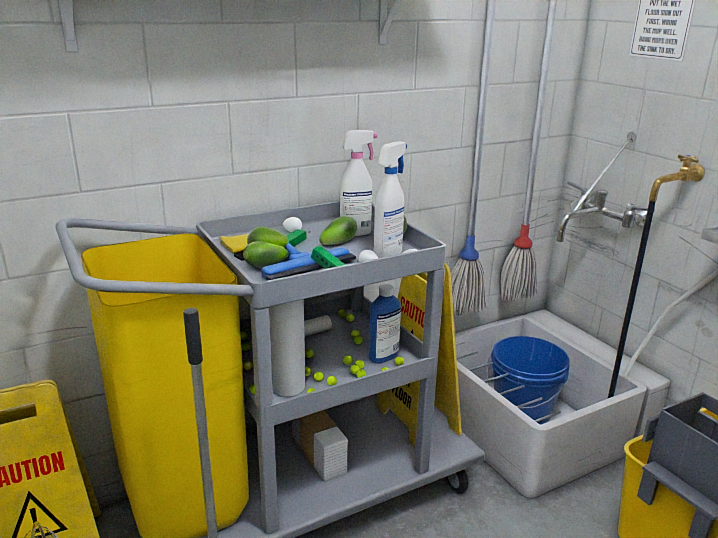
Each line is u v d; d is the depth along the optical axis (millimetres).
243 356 1858
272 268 1548
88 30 1513
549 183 2461
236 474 1641
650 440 1791
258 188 1874
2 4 1413
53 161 1579
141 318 1355
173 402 1469
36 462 1563
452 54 2033
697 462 1553
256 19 1695
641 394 2156
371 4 1838
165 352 1412
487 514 2008
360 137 1745
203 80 1685
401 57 1948
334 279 1509
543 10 2146
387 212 1634
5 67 1459
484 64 2051
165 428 1485
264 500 1665
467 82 2101
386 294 1766
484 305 2531
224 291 1387
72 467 1602
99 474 1961
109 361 1409
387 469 1954
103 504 2007
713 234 1815
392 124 2019
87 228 1677
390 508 2024
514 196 2395
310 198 1971
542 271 2628
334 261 1572
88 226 1608
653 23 2039
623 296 2342
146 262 1696
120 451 1641
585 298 2505
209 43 1658
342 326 2034
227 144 1780
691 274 2085
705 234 1836
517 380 2265
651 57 2067
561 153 2433
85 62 1534
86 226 1605
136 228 1668
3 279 1622
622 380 2239
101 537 1897
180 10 1596
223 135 1765
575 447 2076
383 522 1970
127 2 1532
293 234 1780
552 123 2354
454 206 2268
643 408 2216
